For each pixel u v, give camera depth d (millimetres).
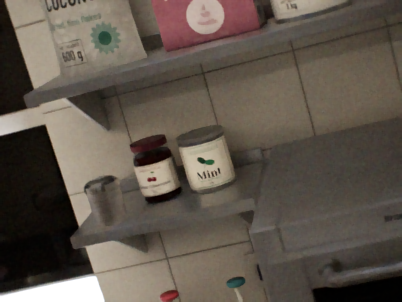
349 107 1919
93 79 1688
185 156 1828
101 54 1773
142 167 1840
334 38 1886
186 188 1910
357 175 1519
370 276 1274
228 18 1730
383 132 1752
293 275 1355
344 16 1596
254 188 1765
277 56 1911
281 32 1618
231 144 1975
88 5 1750
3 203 6835
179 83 1956
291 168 1679
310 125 1940
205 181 1823
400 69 1884
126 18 1770
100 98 1979
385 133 1741
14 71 7202
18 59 7171
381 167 1526
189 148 1813
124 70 1676
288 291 1363
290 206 1452
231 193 1775
